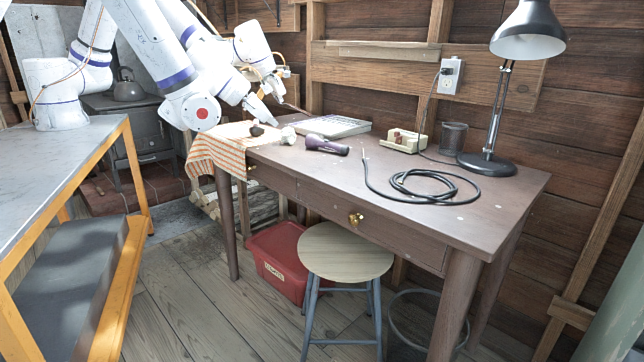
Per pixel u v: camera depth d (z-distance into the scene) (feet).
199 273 5.088
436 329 2.239
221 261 5.391
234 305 4.485
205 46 2.887
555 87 2.946
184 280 4.922
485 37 3.231
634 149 2.423
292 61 5.435
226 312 4.361
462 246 1.821
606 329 2.234
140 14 2.075
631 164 2.462
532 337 3.742
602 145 2.780
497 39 1.909
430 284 4.646
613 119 2.673
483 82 3.111
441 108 3.788
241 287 4.827
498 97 3.051
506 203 2.274
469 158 3.004
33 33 7.021
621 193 2.559
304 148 3.355
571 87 2.832
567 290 3.066
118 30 8.242
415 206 2.196
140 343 3.840
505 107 3.032
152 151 6.932
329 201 2.751
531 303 3.645
